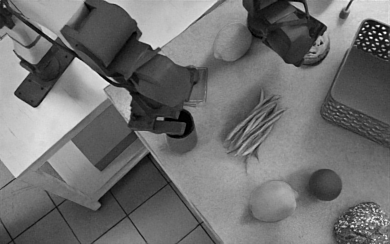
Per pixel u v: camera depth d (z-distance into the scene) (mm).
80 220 1637
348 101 899
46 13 545
